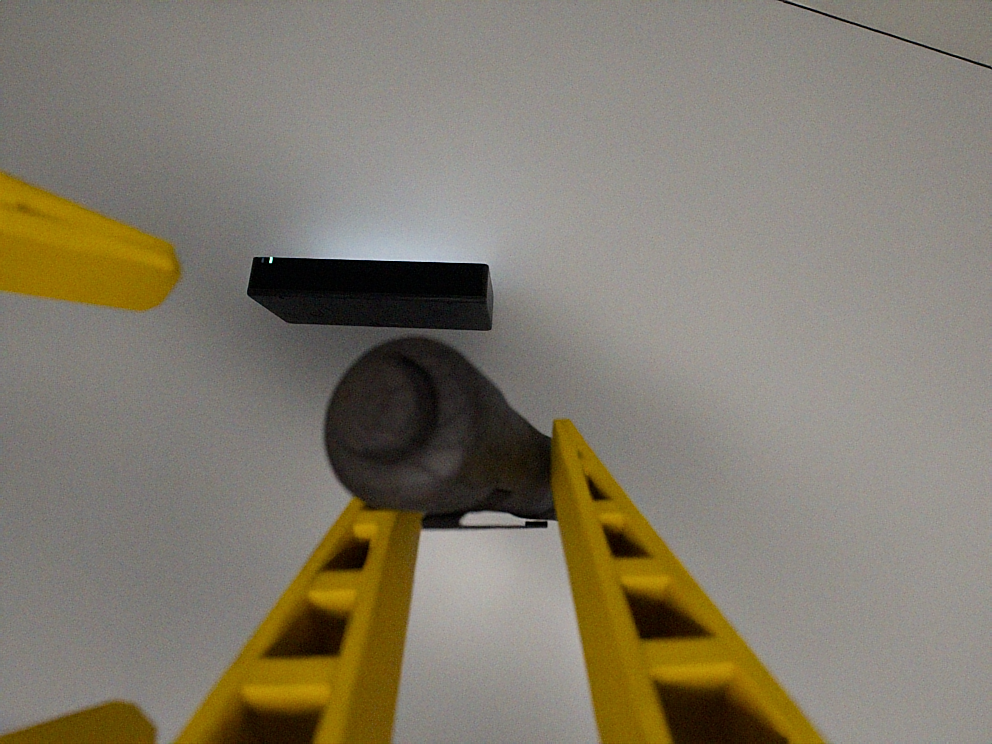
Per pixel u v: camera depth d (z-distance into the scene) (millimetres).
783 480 383
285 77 495
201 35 513
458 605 373
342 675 55
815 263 423
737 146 452
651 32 486
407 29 502
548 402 406
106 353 435
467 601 374
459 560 381
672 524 379
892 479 379
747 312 415
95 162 483
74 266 62
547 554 379
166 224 463
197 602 383
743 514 378
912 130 448
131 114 494
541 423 402
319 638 70
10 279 64
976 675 346
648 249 433
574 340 417
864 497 377
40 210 56
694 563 372
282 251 450
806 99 460
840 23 478
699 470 387
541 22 496
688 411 399
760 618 361
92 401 425
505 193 453
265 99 490
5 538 402
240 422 415
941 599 358
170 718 365
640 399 403
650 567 69
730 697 57
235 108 489
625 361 411
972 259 417
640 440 395
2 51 521
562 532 99
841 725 343
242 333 433
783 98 462
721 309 417
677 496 384
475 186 456
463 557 381
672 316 418
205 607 382
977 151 440
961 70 459
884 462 382
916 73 461
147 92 499
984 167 436
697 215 438
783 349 407
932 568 363
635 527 76
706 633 61
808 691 349
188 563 390
